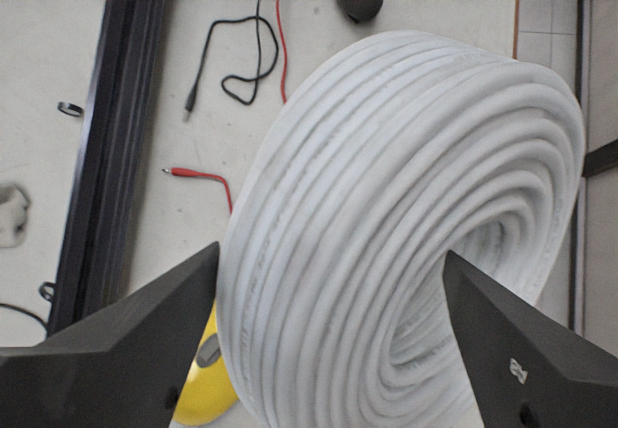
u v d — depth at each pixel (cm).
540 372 7.5
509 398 8.6
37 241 49.4
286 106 11.7
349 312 10.3
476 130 10.2
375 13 45.4
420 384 16.8
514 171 12.3
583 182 124.3
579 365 7.1
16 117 52.0
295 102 11.6
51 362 6.1
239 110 48.9
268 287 10.5
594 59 126.6
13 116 52.0
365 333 10.8
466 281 10.4
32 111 51.8
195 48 50.6
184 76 50.3
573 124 13.2
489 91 10.0
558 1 136.5
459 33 47.4
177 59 50.7
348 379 11.5
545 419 7.4
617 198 109.5
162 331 9.3
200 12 51.2
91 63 51.9
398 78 10.7
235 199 47.5
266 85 49.0
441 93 9.9
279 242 10.5
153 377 9.1
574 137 14.0
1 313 48.6
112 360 7.6
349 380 11.5
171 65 50.7
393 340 17.6
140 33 45.3
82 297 41.0
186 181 48.4
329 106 10.9
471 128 9.8
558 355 7.4
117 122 43.4
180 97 50.0
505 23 47.0
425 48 12.0
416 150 9.4
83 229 40.6
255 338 11.0
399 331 18.0
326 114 10.9
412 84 10.5
